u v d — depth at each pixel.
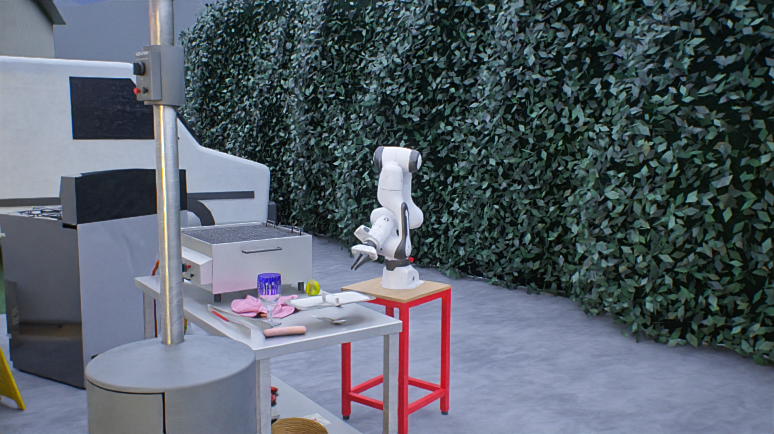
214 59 10.653
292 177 9.413
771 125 4.197
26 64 6.854
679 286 4.693
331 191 8.358
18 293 4.162
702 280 4.591
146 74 1.882
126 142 7.264
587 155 5.368
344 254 7.962
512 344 4.787
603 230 5.024
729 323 4.543
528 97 5.705
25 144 6.929
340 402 3.792
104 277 3.989
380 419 3.580
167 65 1.887
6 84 6.812
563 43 5.289
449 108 6.542
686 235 4.408
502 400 3.831
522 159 5.863
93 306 3.943
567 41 5.277
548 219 5.663
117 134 7.216
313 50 8.647
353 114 7.432
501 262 6.370
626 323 5.172
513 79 5.794
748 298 4.505
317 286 3.005
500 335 4.985
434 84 6.686
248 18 10.414
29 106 6.904
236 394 1.934
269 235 3.200
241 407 1.957
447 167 6.828
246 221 7.824
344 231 7.807
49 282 4.000
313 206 9.123
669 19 4.551
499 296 6.090
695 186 4.279
